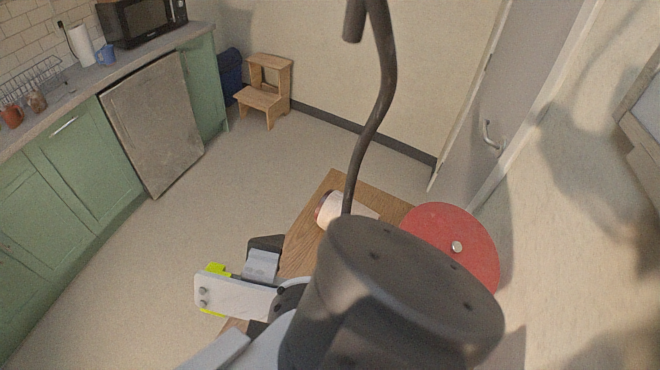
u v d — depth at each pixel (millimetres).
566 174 294
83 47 934
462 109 1530
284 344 66
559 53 388
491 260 368
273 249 185
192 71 1476
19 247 683
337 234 59
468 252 375
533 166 413
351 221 74
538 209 349
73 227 977
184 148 1623
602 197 204
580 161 265
